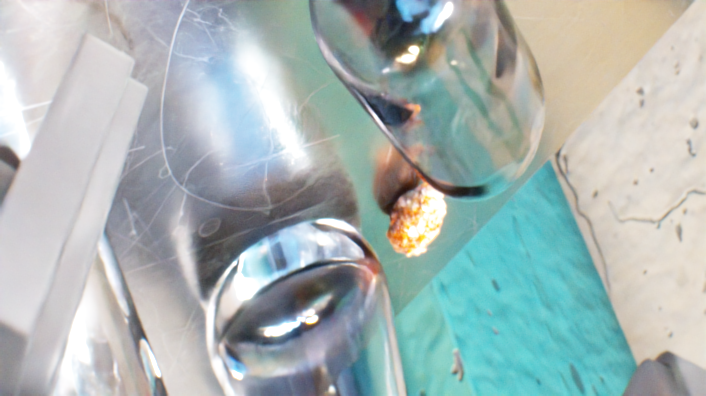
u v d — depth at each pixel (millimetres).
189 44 266
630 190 934
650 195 921
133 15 252
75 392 242
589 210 956
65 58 251
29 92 253
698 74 910
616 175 945
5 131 258
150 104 274
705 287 874
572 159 976
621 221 934
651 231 915
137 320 278
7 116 255
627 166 940
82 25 247
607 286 932
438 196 346
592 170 961
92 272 269
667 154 917
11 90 250
